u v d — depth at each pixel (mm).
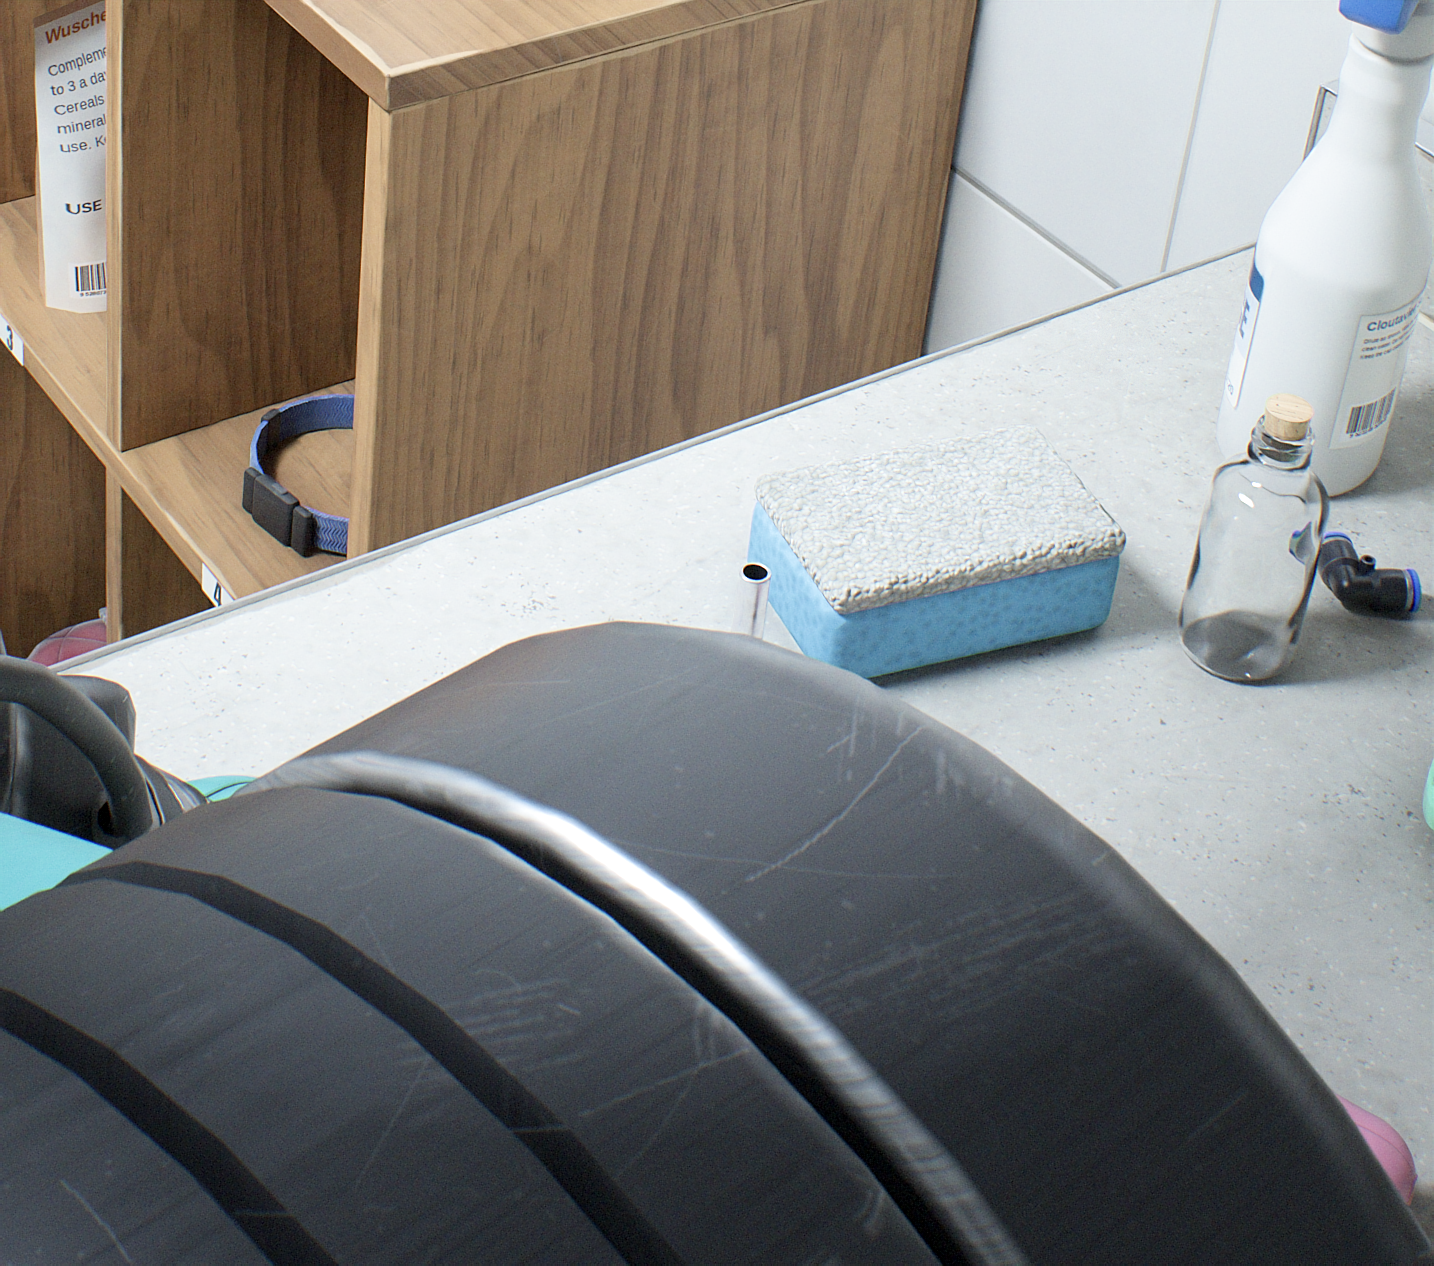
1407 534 1061
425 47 1235
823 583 951
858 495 987
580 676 171
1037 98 1387
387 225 1250
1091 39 1347
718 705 164
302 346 1605
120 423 1556
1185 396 1126
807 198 1396
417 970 144
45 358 1634
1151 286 1191
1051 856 153
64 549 1918
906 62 1393
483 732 166
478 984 143
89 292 1669
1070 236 1389
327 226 1576
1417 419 1124
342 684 949
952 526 976
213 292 1551
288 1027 141
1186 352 1152
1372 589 1015
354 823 158
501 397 1338
